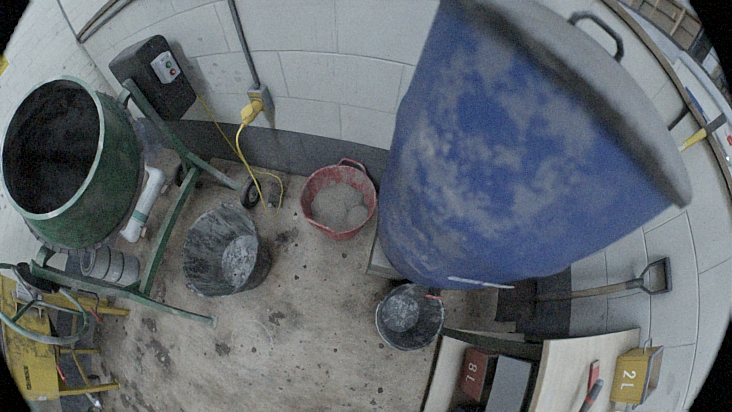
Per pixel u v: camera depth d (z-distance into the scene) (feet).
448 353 2.910
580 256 0.736
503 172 0.686
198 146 4.583
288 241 4.150
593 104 0.302
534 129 0.511
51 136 0.899
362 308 3.684
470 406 2.401
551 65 0.343
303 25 1.743
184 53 2.088
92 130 1.607
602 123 0.323
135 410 1.961
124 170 1.538
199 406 2.524
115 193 1.433
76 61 1.360
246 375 3.003
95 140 1.740
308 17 1.654
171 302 3.410
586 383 0.806
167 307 2.684
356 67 2.132
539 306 3.027
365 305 3.709
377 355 3.329
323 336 3.445
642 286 1.037
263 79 2.492
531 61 0.404
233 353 3.160
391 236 2.029
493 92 0.573
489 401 1.349
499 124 0.608
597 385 0.627
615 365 0.797
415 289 3.332
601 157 0.373
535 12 0.409
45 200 0.918
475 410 2.231
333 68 2.199
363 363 3.261
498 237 0.887
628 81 0.320
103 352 2.407
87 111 1.365
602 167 0.385
